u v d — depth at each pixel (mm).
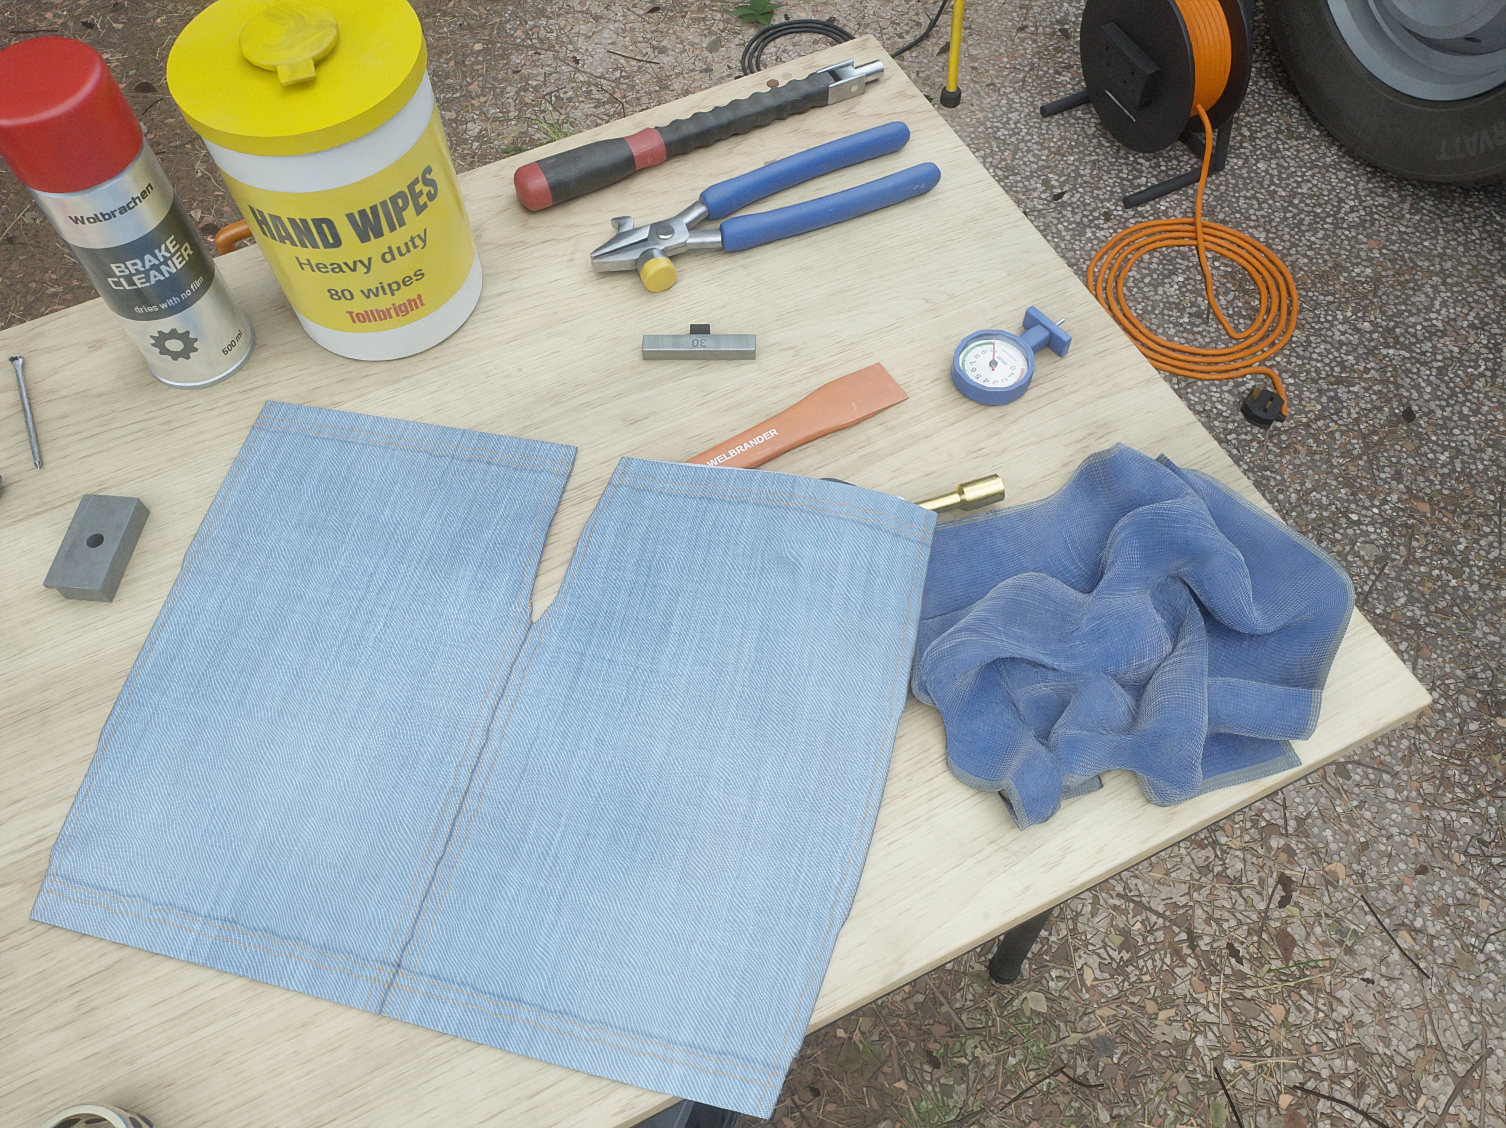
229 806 615
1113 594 639
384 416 739
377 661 654
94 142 606
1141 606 621
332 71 625
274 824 610
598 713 635
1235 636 648
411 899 589
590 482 711
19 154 599
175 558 692
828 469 712
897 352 754
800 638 641
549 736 628
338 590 676
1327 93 1952
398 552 687
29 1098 551
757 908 583
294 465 719
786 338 762
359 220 661
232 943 581
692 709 635
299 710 640
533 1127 540
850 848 596
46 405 750
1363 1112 1280
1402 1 1802
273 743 631
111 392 754
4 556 696
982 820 604
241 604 673
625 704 637
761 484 673
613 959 573
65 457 730
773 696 632
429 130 665
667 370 752
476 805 612
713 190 799
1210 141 1858
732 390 743
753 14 2197
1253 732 597
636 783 616
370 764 624
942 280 783
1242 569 621
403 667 652
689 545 674
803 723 625
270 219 661
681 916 582
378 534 694
